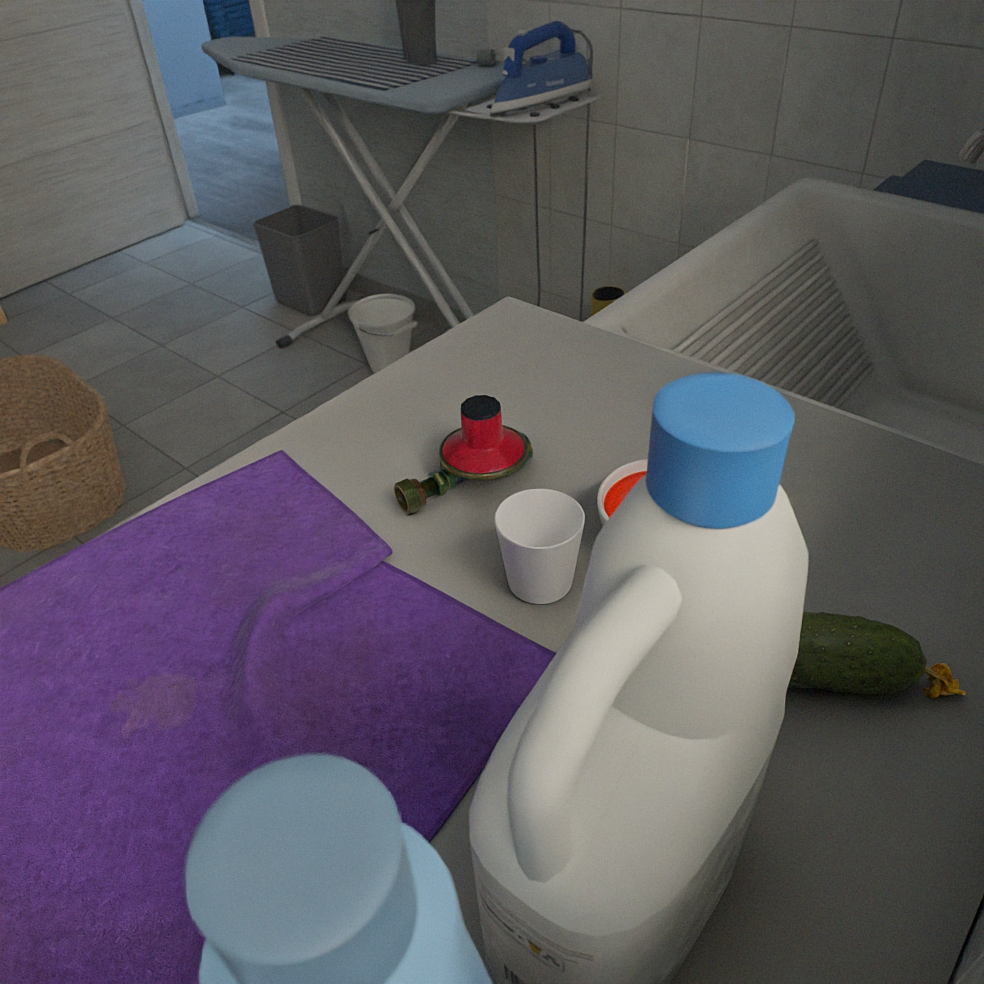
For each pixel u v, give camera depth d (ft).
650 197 6.507
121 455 7.448
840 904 1.349
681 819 0.935
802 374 3.921
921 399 4.286
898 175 5.207
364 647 1.813
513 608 1.892
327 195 9.255
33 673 1.792
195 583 1.988
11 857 1.464
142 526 2.160
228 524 2.151
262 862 0.530
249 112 16.347
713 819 0.955
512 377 2.660
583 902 0.911
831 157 5.428
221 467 2.356
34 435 7.630
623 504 0.957
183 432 7.688
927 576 1.910
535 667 1.748
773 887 1.377
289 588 1.885
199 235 11.427
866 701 1.654
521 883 0.947
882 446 2.299
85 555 2.082
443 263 8.558
